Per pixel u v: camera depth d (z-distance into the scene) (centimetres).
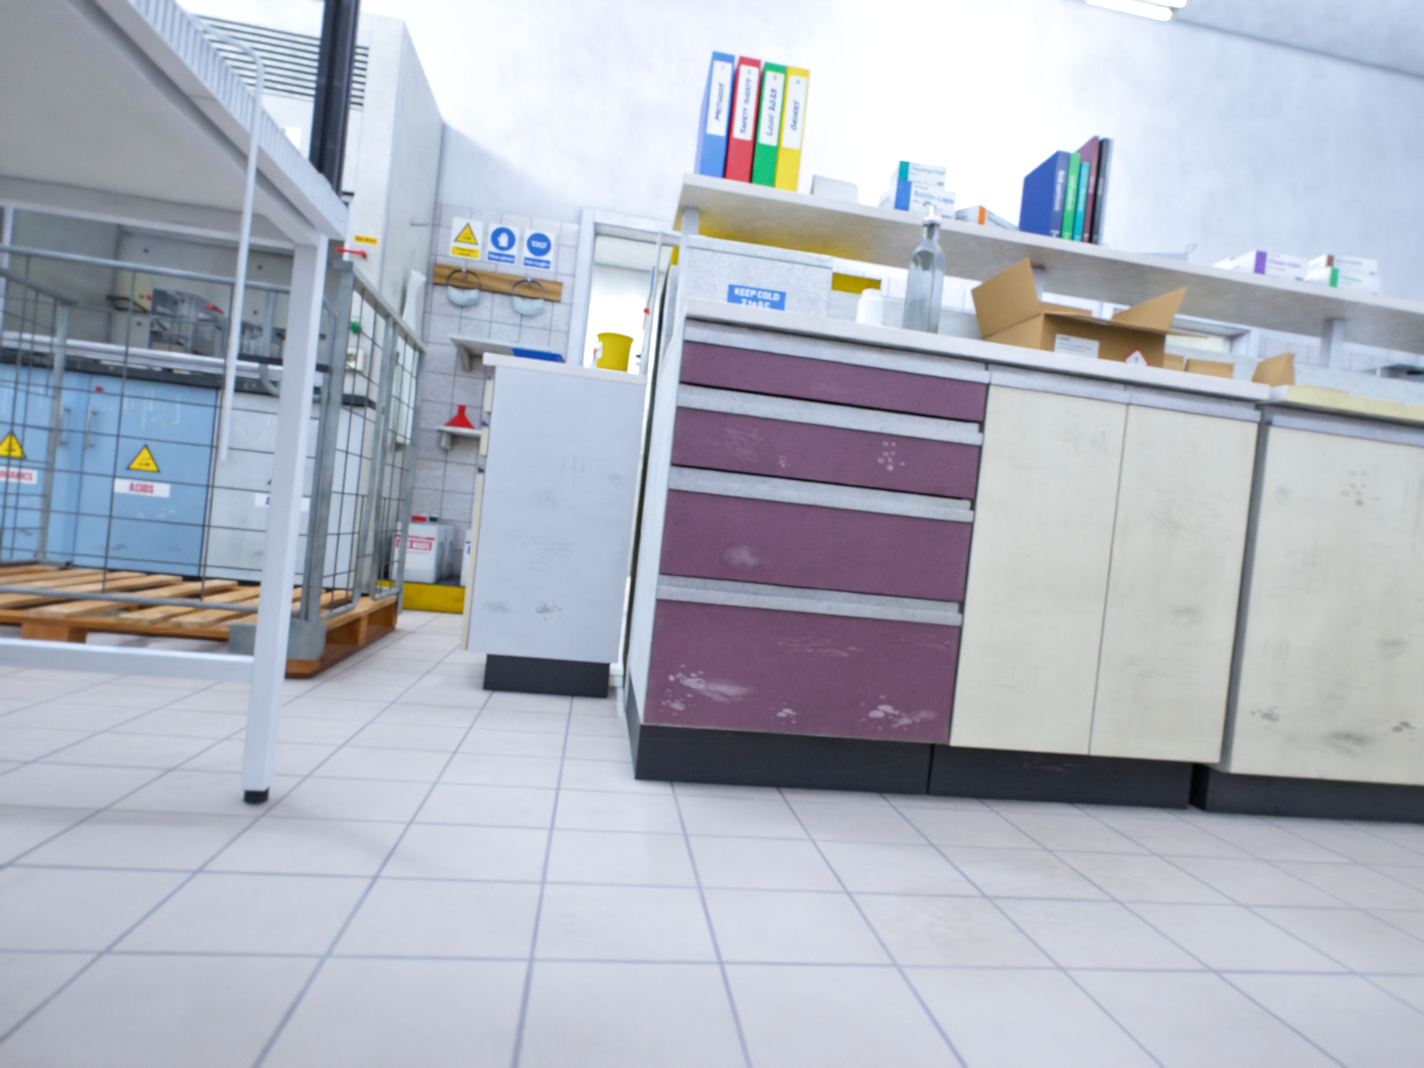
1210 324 478.7
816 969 90.4
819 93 437.4
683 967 87.9
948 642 153.1
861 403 149.0
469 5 407.0
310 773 136.7
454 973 82.2
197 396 317.1
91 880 93.2
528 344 415.7
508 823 123.5
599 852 116.3
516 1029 74.4
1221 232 479.2
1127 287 230.7
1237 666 164.6
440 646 273.5
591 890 104.0
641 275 779.7
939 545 152.3
